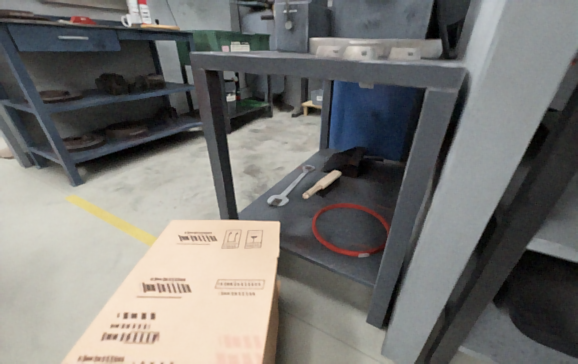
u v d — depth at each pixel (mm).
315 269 999
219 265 632
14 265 986
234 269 622
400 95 1462
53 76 1725
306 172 1346
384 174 1361
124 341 468
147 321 502
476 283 495
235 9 2971
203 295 557
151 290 566
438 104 441
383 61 454
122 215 1282
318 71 517
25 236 1131
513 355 574
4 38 1139
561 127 341
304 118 3041
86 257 1030
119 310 522
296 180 1264
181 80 2585
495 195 395
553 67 302
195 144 2193
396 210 574
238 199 1435
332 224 972
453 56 604
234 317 513
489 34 403
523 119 338
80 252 1053
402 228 588
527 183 394
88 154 1565
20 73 1210
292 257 1053
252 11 2798
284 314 830
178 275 603
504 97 337
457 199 426
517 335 614
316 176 1324
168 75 2449
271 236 730
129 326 493
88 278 939
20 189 1482
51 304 844
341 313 837
